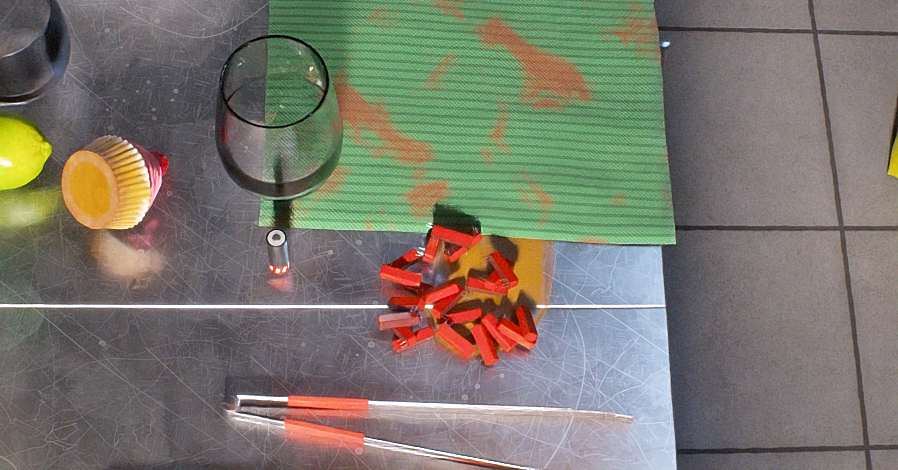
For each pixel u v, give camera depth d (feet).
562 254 3.960
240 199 3.994
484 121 4.092
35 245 3.926
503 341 3.831
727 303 7.001
